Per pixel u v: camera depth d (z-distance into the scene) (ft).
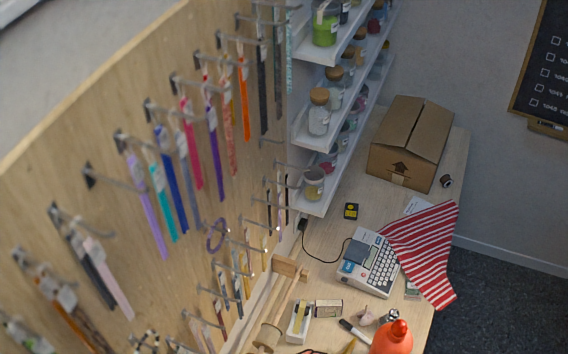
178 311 2.550
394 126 5.957
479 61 6.187
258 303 4.498
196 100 2.110
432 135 5.857
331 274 5.164
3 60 1.125
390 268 5.071
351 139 5.212
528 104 6.238
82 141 1.452
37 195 1.308
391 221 5.665
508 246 8.406
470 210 8.191
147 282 2.127
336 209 5.801
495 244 8.514
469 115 6.867
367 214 5.743
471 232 8.560
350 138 5.223
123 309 1.739
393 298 4.941
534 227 7.813
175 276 2.401
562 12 5.103
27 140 1.233
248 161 2.955
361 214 5.744
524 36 5.628
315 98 3.681
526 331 7.576
